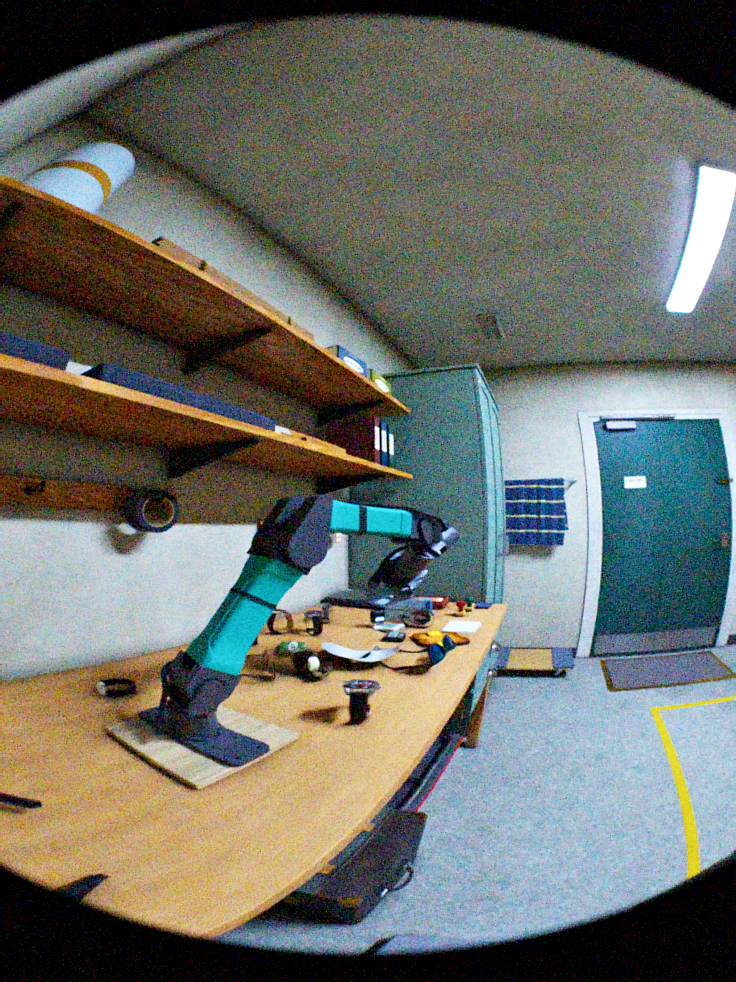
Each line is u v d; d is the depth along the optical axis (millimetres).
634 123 274
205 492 953
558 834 457
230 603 451
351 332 1784
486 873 319
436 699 551
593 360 2348
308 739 410
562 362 2454
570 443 2419
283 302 1273
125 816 156
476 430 1473
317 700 553
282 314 819
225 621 430
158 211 684
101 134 339
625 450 2259
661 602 2000
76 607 586
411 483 1553
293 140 606
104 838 102
